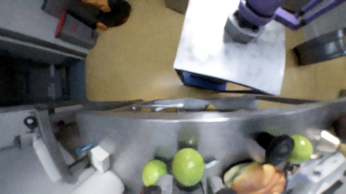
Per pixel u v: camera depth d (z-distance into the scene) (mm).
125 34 997
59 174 151
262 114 95
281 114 83
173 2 700
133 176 157
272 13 95
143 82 995
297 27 90
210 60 243
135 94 1035
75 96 1446
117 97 1109
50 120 176
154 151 133
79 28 786
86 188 100
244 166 89
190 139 118
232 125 103
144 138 135
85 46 1064
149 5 883
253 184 65
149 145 134
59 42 689
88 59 1224
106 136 159
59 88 1720
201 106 667
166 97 951
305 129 68
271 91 204
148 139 133
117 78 1080
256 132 95
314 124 60
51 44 580
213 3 214
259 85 214
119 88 1086
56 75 1597
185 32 249
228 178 96
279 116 84
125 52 1018
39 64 1046
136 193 168
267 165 83
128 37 990
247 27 166
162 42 900
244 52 215
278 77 192
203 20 231
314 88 470
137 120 134
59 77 1702
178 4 692
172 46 882
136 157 145
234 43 219
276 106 678
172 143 124
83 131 188
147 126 131
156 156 134
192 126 115
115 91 1108
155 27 899
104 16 875
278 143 56
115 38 1041
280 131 84
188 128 117
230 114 119
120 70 1058
